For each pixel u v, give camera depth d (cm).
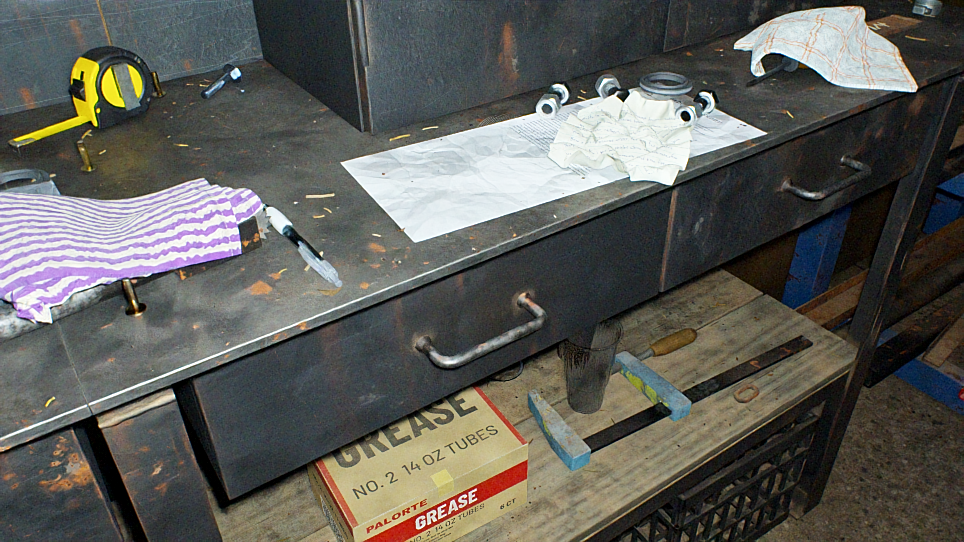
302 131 75.7
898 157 102.9
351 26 69.1
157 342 49.5
